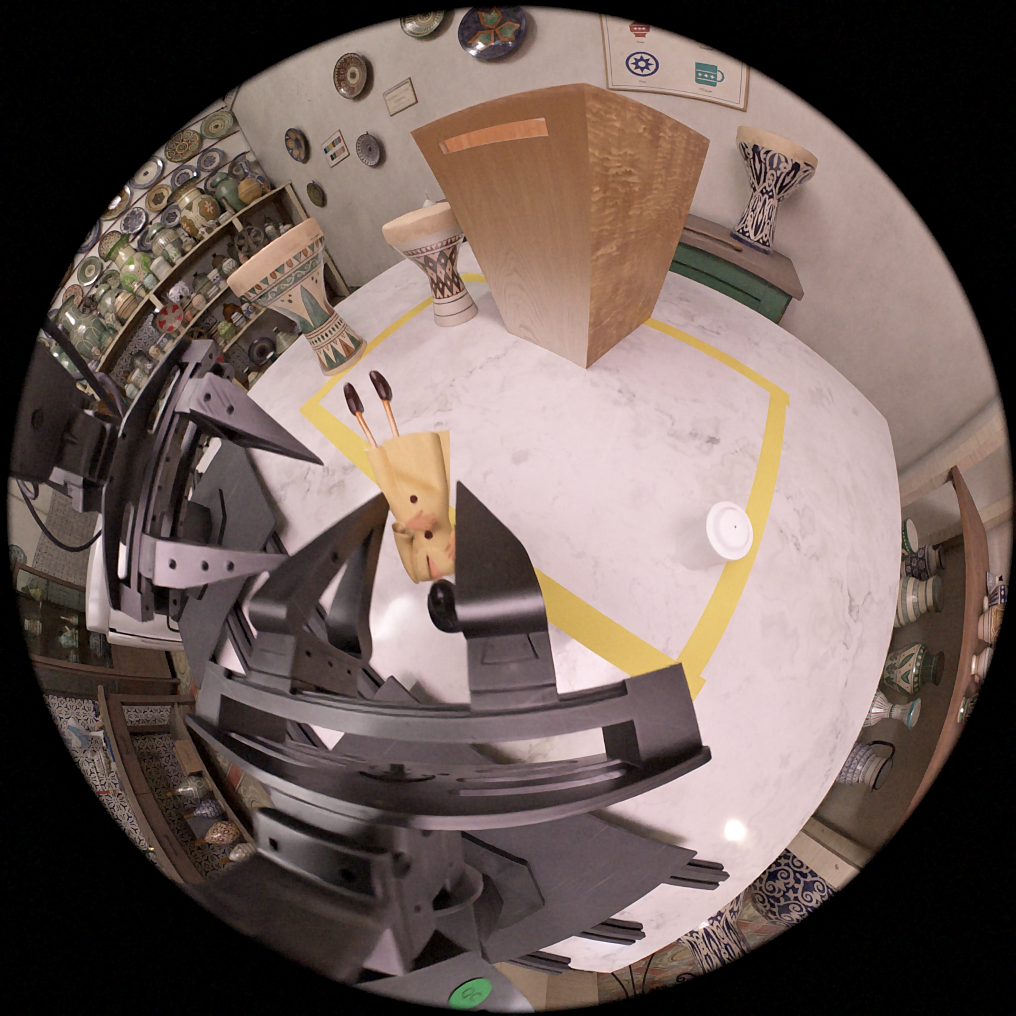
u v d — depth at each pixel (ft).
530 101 0.165
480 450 1.058
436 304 1.301
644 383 1.082
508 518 0.948
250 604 0.193
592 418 1.046
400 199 3.057
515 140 0.296
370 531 0.372
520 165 0.376
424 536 0.419
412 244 0.858
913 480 0.752
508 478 1.000
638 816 0.507
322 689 0.224
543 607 0.193
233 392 0.265
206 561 0.237
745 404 0.985
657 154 0.308
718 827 0.395
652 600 0.788
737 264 1.131
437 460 0.434
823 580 0.662
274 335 6.905
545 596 0.842
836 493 0.759
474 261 1.794
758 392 1.001
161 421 0.222
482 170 0.433
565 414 1.067
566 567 0.865
